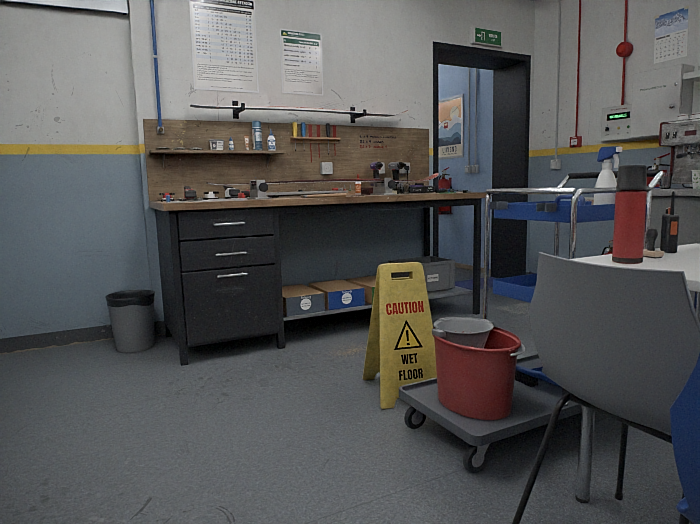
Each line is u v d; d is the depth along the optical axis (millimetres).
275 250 2962
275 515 1491
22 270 3041
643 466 1692
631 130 3688
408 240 4222
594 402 1103
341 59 3745
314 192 3482
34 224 3041
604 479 1626
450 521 1446
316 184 3759
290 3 3516
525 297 1968
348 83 3795
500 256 5105
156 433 2014
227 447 1896
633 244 1338
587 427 1471
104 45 3092
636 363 968
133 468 1758
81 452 1871
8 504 1553
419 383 2058
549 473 1672
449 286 3796
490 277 5218
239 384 2511
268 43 3481
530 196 4804
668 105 3429
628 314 959
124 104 3187
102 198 3197
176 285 2726
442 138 5914
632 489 1566
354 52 3786
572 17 4208
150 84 3171
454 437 1934
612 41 3910
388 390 2207
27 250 3040
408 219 4196
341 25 3711
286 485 1644
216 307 2822
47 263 3099
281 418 2130
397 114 3835
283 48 3529
